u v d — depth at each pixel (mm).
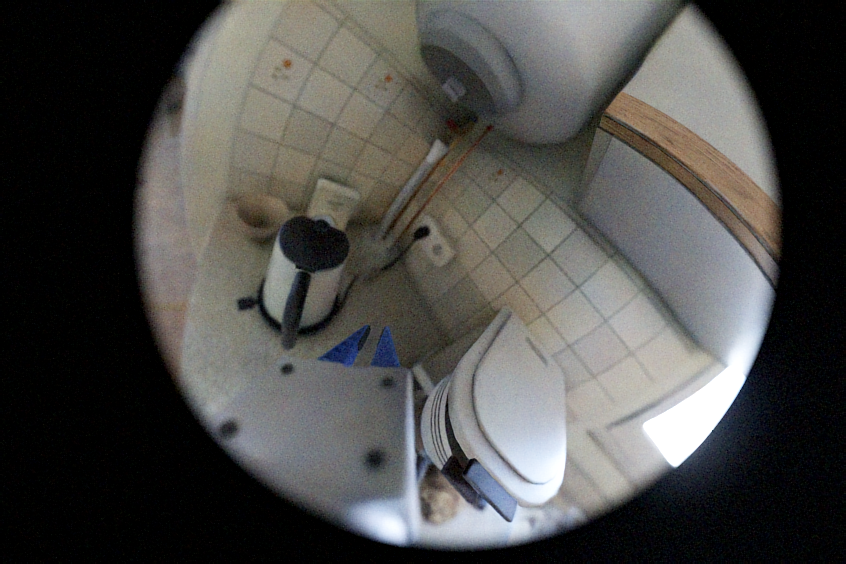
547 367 203
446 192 587
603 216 265
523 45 131
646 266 226
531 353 210
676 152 69
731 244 53
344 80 289
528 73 163
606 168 159
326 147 376
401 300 509
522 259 416
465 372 129
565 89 159
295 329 147
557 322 342
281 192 365
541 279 382
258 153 265
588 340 293
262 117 226
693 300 129
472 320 462
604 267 307
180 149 511
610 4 80
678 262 131
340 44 227
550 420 119
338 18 185
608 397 229
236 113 185
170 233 348
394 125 451
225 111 166
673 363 172
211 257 175
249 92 177
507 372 153
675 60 62
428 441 105
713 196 56
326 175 429
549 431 106
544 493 51
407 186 557
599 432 227
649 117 80
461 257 516
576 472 187
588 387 262
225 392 85
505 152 498
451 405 99
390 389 52
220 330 131
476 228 503
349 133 390
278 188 352
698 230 81
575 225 357
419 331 460
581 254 340
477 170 531
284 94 229
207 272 157
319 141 353
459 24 134
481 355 159
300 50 190
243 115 195
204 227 241
